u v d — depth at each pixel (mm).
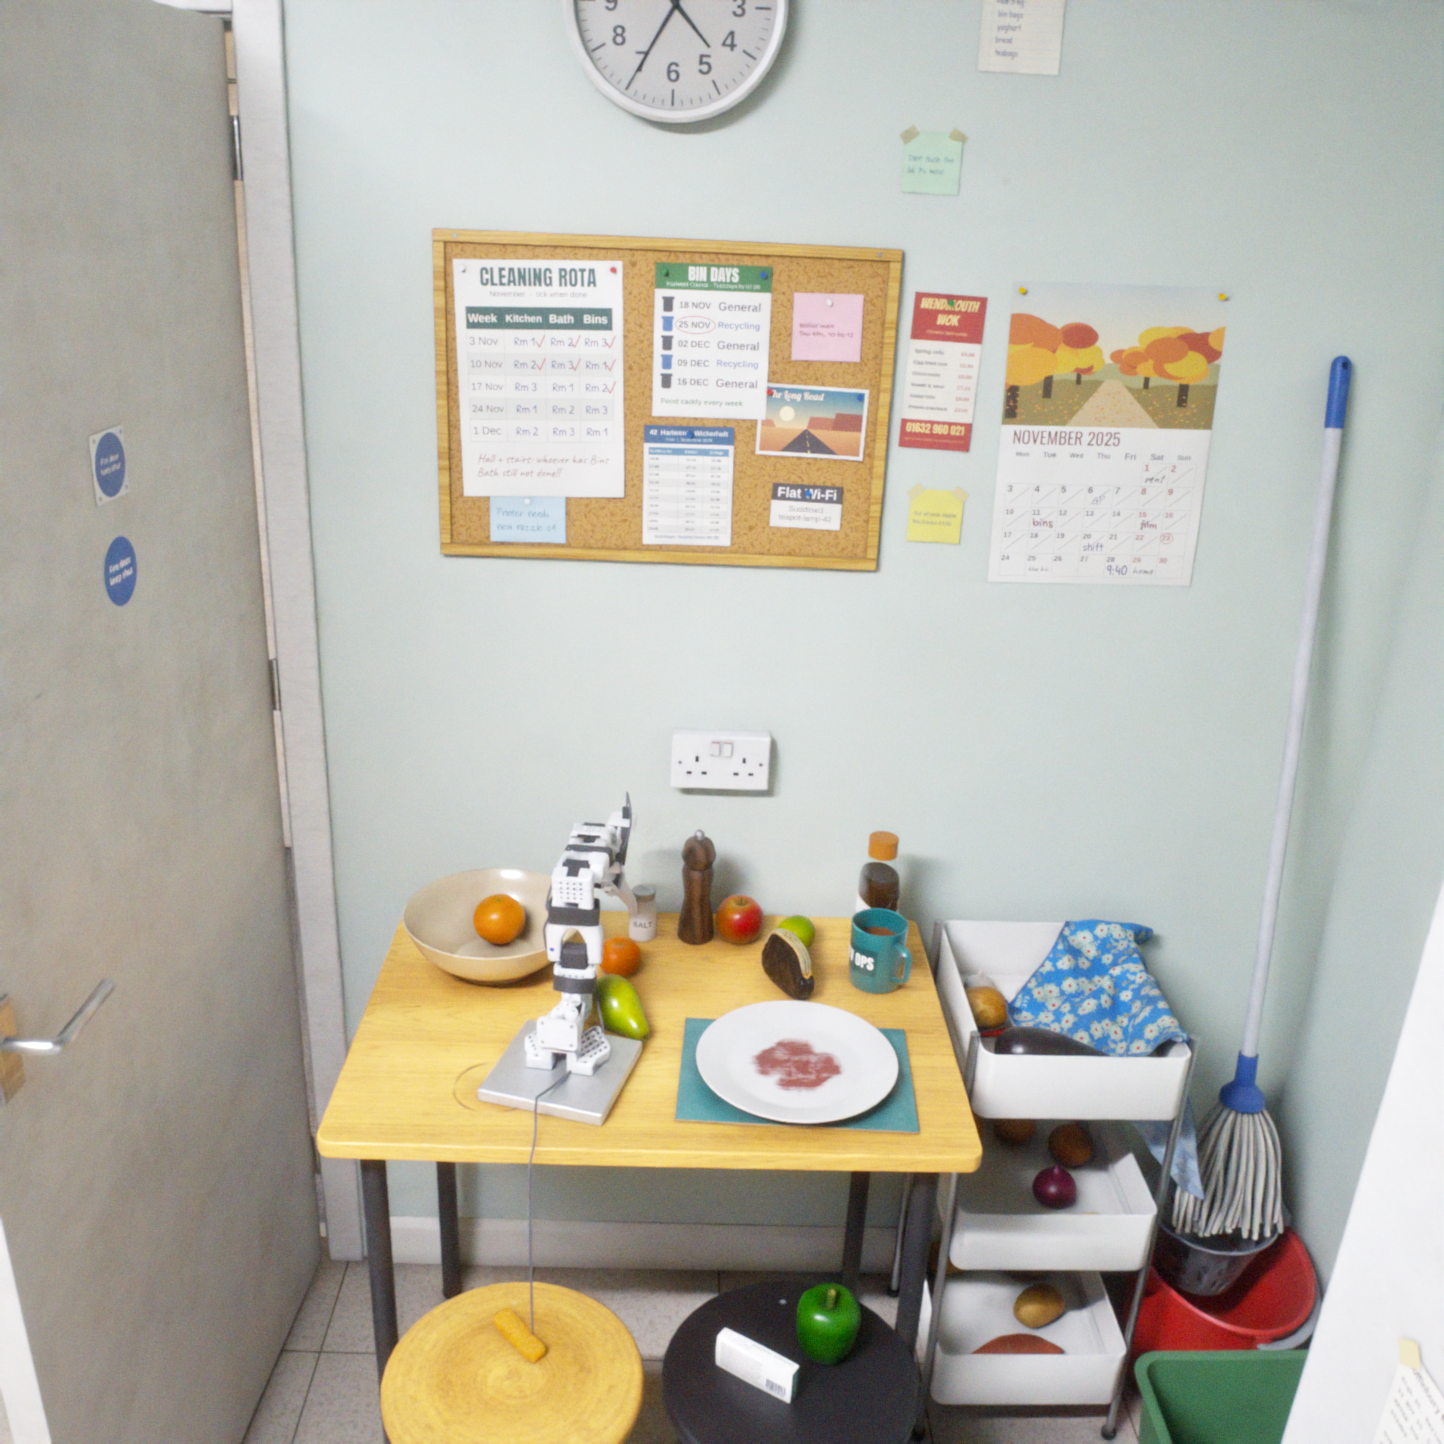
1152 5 1707
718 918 2055
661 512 1925
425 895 2004
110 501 1481
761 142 1759
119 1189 1592
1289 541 1973
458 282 1805
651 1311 2336
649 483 1910
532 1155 1592
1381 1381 802
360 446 1891
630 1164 1622
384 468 1903
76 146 1353
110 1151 1565
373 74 1716
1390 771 2021
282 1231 2183
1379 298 1848
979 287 1832
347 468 1902
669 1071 1763
